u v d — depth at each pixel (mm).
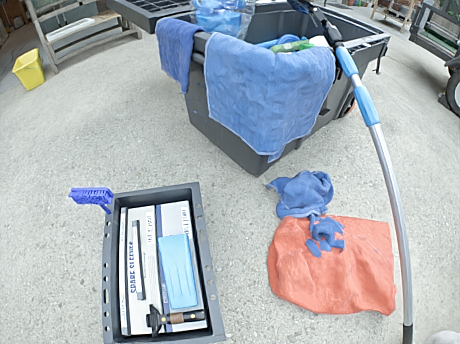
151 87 1293
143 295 535
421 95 1467
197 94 761
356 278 632
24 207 761
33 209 759
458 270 592
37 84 1435
